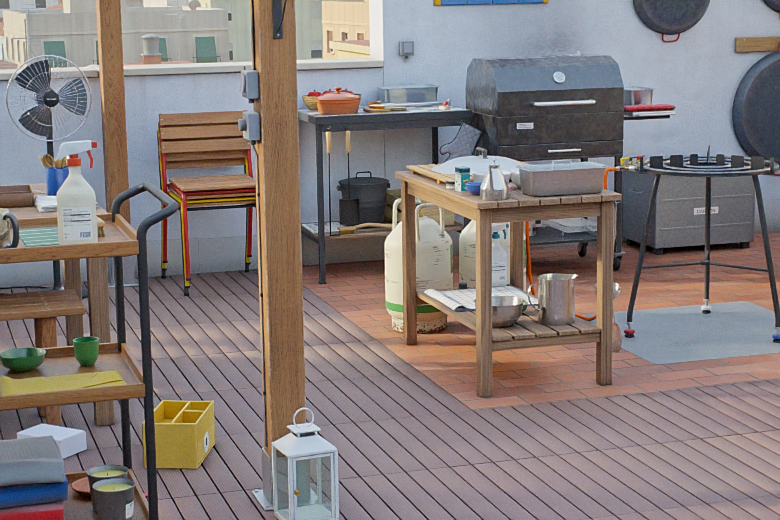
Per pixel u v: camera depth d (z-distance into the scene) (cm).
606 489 488.0
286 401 472.7
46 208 564.6
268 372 470.6
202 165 825.7
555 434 545.6
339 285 810.5
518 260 687.2
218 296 787.9
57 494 410.4
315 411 578.9
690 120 924.1
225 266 854.7
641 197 890.0
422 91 849.7
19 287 817.8
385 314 740.3
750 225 893.7
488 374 592.8
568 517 463.1
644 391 598.9
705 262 690.4
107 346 446.1
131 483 416.9
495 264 682.6
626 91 848.3
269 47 453.7
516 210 586.7
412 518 464.3
